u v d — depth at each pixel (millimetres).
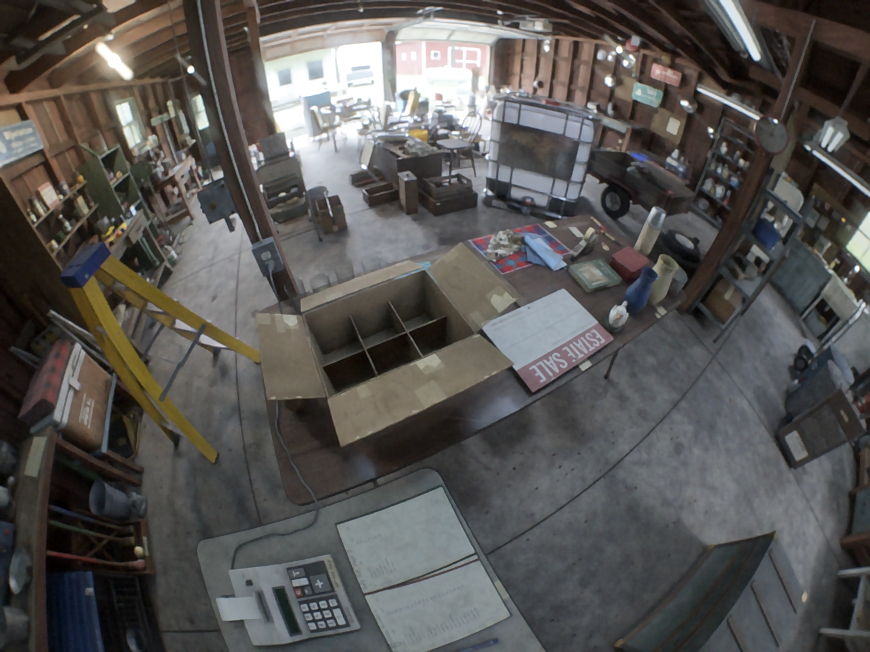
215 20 313
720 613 406
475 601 472
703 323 1990
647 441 1398
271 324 668
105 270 643
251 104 4515
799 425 992
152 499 1056
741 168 2395
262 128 5084
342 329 874
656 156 4024
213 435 1402
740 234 1348
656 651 461
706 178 3268
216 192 687
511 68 6116
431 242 2557
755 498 987
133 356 819
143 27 737
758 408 1409
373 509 628
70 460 723
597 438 1442
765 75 949
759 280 1596
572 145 2130
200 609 720
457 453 1426
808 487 845
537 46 4853
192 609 702
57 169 847
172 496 1108
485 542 1135
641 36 2197
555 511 1213
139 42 960
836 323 1610
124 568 656
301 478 660
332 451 719
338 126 4442
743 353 1764
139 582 673
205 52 365
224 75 451
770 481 1019
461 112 6913
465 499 1274
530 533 1150
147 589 666
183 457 1280
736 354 1761
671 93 3052
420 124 4054
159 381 1599
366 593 480
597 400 1593
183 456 1284
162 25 849
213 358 1758
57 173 827
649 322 1010
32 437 434
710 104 2488
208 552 486
